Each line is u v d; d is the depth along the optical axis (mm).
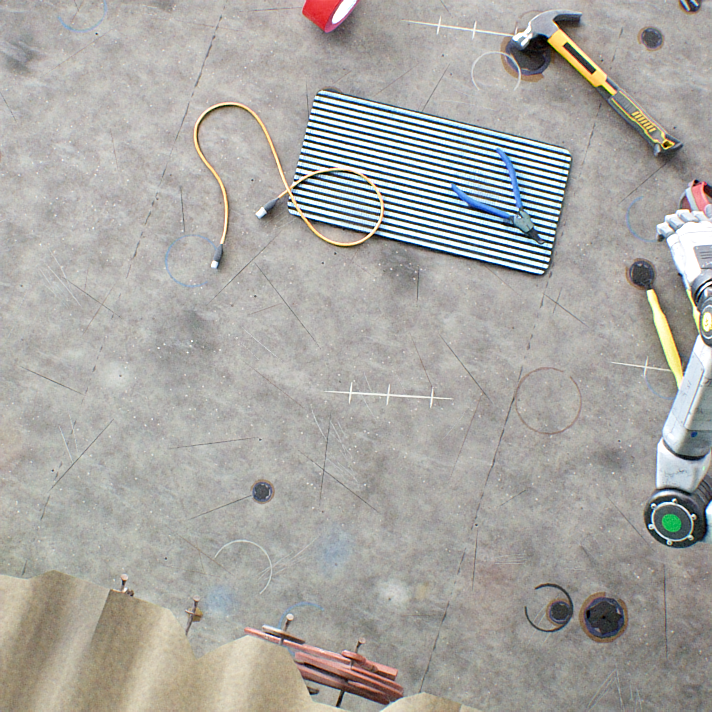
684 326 2758
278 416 2730
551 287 2770
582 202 2796
